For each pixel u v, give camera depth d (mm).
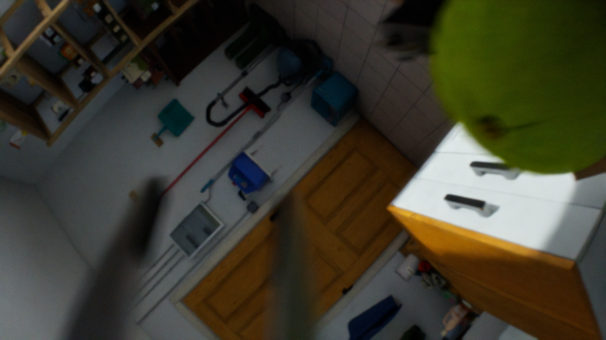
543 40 98
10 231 1990
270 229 2835
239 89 3067
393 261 2796
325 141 2969
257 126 3002
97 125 2985
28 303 1634
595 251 562
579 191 645
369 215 2873
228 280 2750
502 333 1302
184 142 2965
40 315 1655
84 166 2905
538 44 99
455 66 128
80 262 2640
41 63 2062
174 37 2744
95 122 2990
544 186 749
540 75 101
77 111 2205
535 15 100
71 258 2552
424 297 2735
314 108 3021
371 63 2260
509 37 106
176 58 3091
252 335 2660
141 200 127
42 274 2004
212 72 3097
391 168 2950
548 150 114
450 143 1260
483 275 972
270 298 2725
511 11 105
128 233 116
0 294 1448
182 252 2675
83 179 2881
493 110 119
